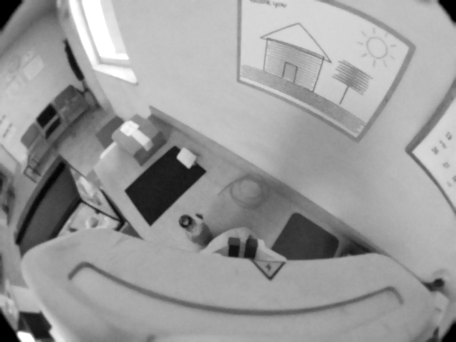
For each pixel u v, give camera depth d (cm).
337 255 50.5
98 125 224.3
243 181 67.5
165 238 55.8
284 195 63.1
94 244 6.2
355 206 42.2
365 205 38.7
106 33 96.7
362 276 5.3
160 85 63.3
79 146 202.3
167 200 63.1
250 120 47.7
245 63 31.9
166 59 47.5
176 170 70.1
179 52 41.7
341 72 20.7
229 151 67.7
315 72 24.1
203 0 23.5
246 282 5.9
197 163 72.1
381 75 15.6
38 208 36.6
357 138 27.3
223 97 47.1
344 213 48.2
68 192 41.2
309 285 5.5
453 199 11.3
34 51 70.2
